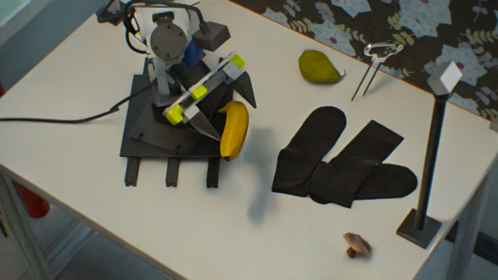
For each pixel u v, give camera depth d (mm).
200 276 1609
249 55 1928
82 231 2331
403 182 1707
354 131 1791
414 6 1698
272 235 1654
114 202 1714
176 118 1492
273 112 1830
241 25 1984
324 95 1851
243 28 1978
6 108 1868
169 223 1680
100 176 1752
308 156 1756
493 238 2402
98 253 2544
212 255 1634
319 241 1642
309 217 1674
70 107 1862
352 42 1876
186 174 1746
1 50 2353
